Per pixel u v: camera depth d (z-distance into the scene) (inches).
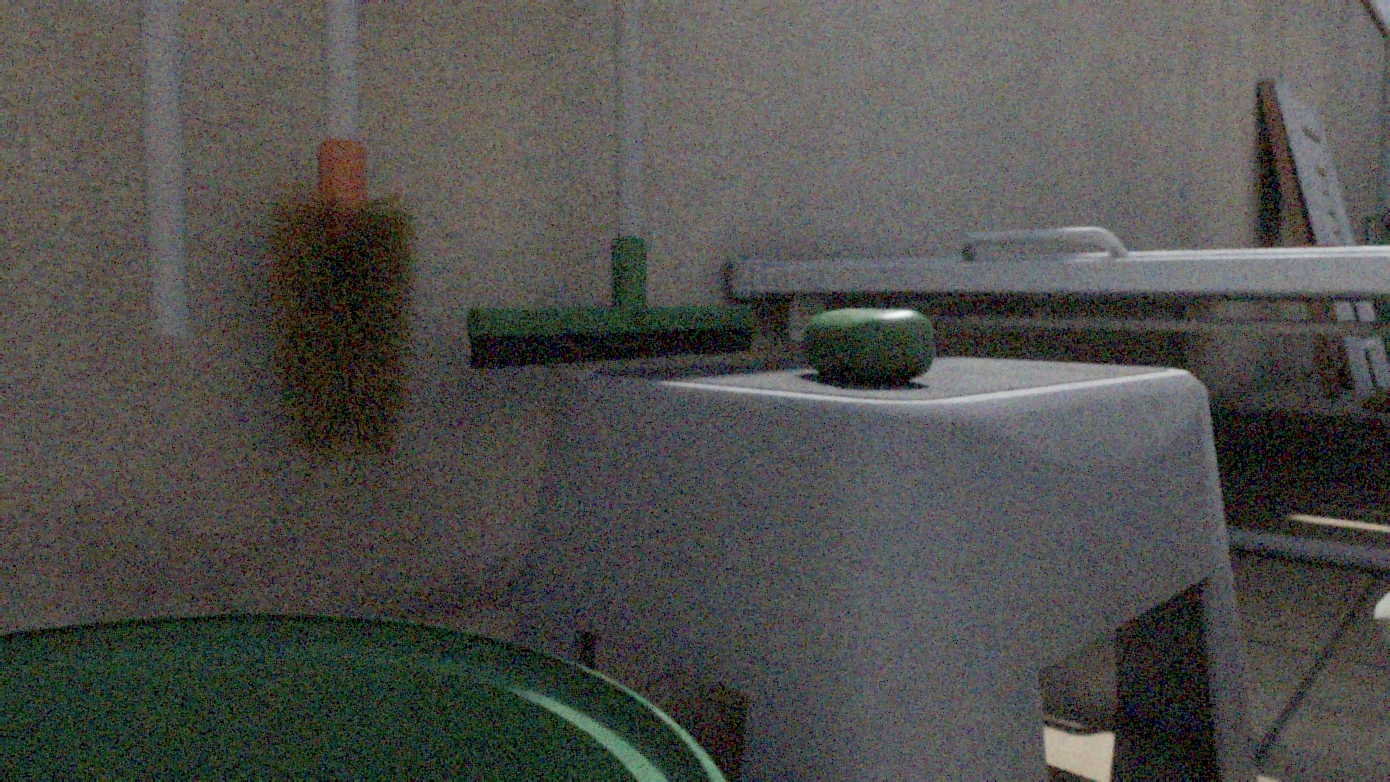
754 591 14.34
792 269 38.67
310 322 24.10
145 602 24.98
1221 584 19.43
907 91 51.36
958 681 12.98
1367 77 163.39
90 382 23.73
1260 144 109.17
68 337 23.31
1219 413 87.34
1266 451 66.63
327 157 24.89
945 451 13.26
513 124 32.70
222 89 25.62
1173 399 18.36
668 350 34.95
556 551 17.78
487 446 32.74
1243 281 27.97
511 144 32.70
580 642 17.27
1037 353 65.96
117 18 23.64
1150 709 23.19
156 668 14.64
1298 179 112.36
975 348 59.01
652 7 37.16
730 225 41.35
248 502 26.84
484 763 13.56
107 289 23.89
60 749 14.06
